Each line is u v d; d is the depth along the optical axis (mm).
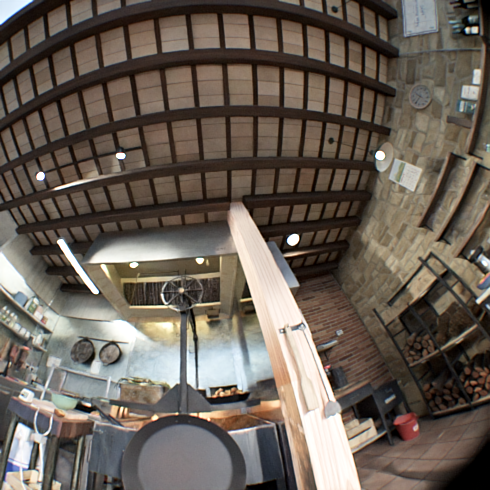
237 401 881
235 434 592
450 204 682
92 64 1114
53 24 750
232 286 2056
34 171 1670
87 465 379
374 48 800
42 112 1289
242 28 994
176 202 2003
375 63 952
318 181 1926
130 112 1450
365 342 1659
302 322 733
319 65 1020
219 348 2168
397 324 1275
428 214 925
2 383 781
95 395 1547
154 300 2619
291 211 2153
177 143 1667
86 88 1212
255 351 1176
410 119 945
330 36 908
